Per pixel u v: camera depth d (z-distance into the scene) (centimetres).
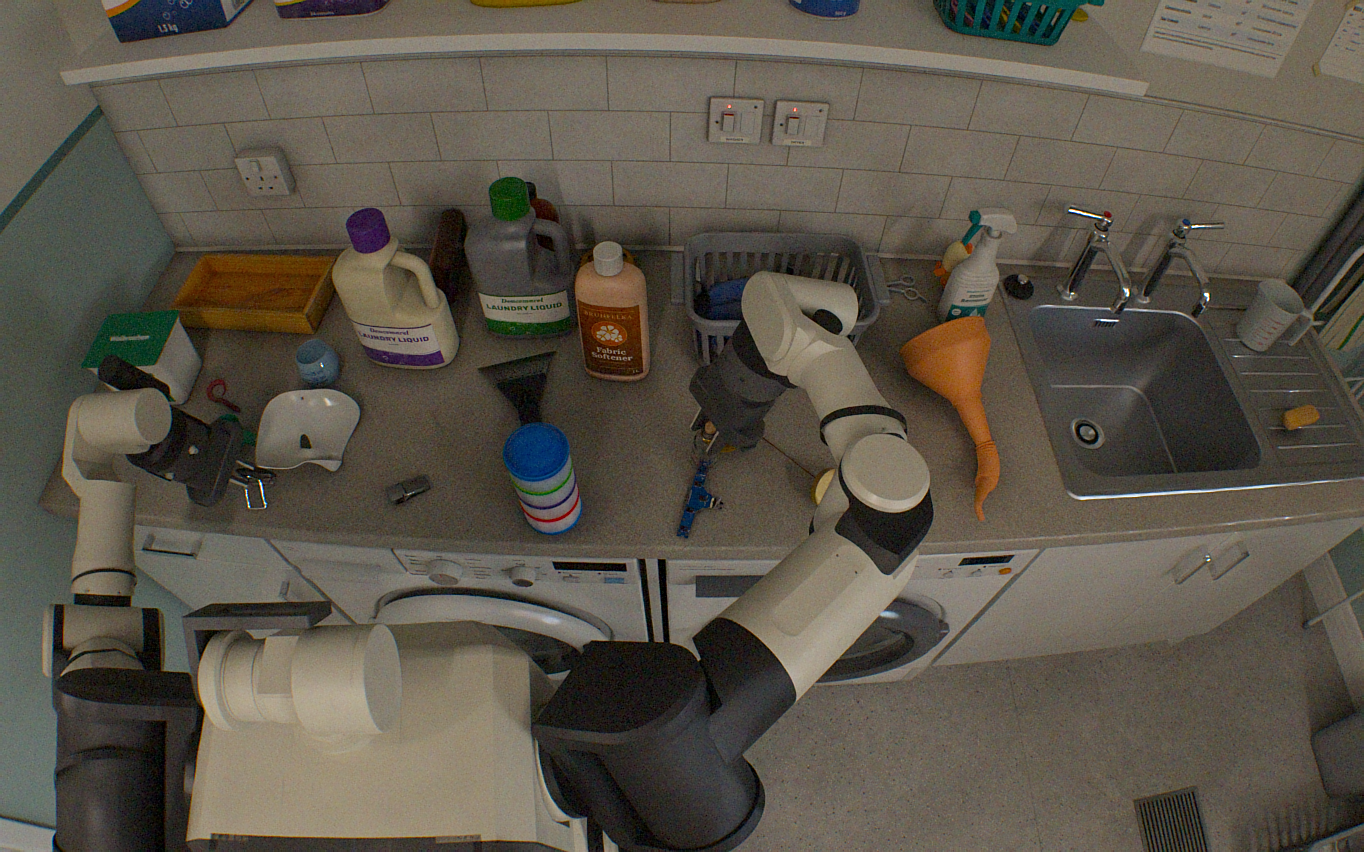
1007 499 108.6
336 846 37.4
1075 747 164.8
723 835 46.7
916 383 121.9
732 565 108.1
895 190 129.7
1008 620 140.4
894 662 142.8
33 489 89.2
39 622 87.4
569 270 115.0
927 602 130.3
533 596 120.4
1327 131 118.4
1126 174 127.4
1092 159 124.8
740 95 113.6
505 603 115.2
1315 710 170.0
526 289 112.0
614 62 107.7
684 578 111.4
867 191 129.7
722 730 46.6
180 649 125.2
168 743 41.1
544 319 117.6
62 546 94.9
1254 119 117.1
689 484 106.3
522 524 99.6
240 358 112.8
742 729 47.5
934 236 138.6
